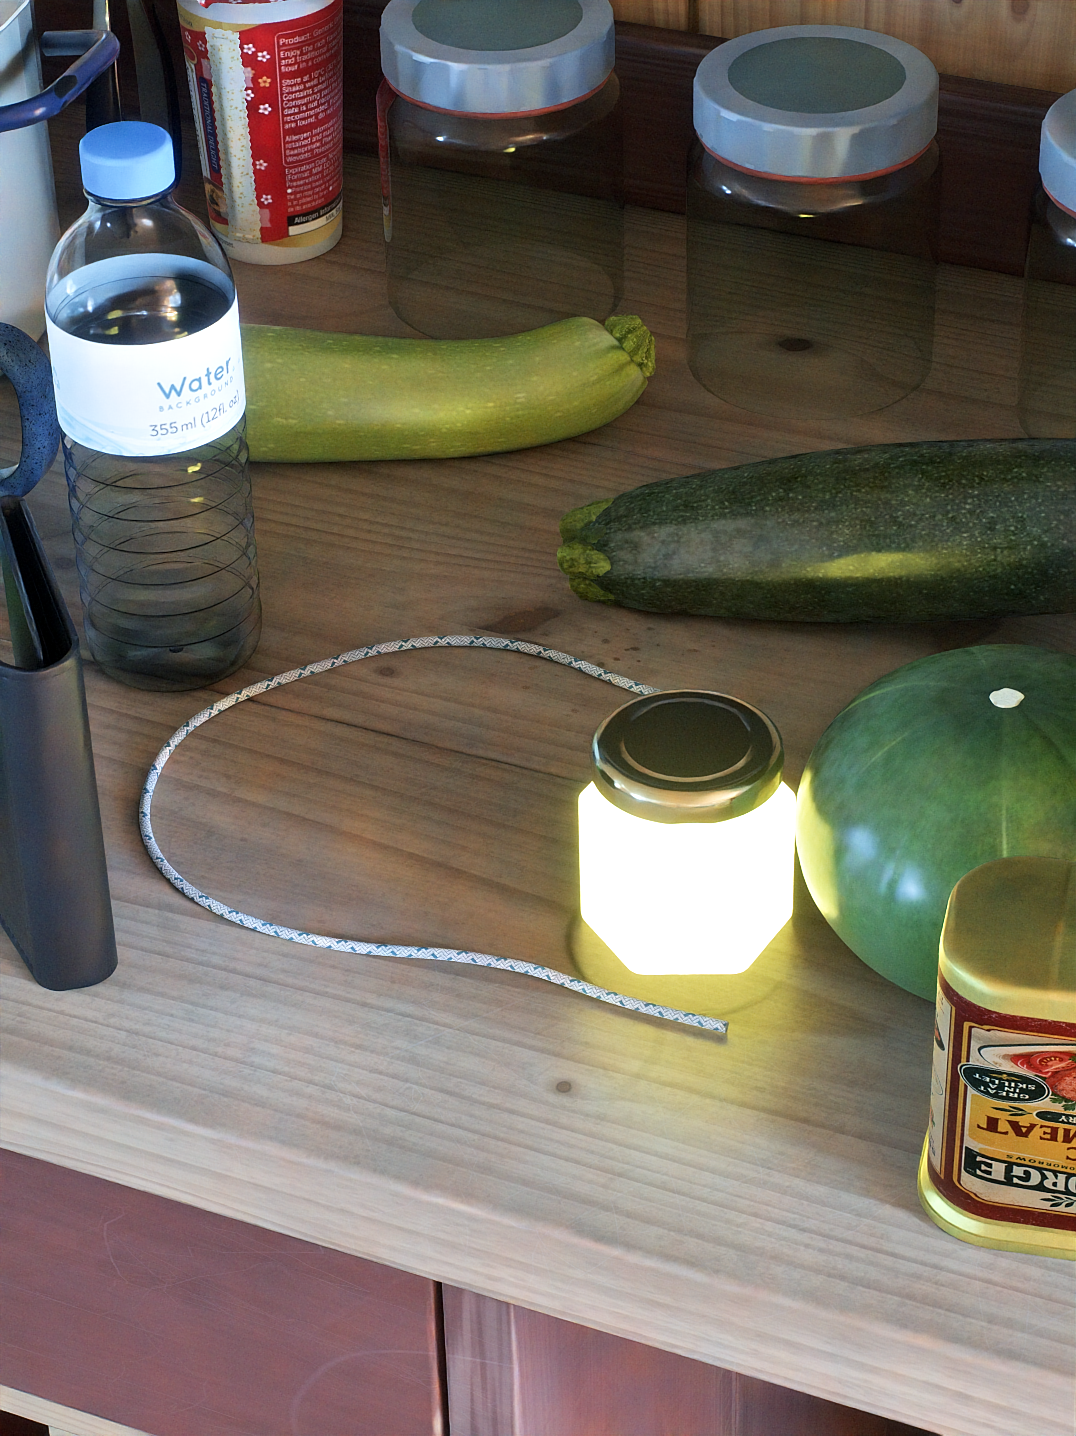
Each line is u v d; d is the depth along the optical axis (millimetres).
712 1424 1147
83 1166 936
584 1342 993
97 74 1163
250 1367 988
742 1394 1175
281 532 1142
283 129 1257
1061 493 1032
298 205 1278
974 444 1054
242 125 1254
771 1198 880
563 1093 915
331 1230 908
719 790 918
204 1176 918
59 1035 938
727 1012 940
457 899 982
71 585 1119
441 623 1096
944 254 1277
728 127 1141
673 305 1260
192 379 1001
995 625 1088
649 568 1073
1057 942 830
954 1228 866
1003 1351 836
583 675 1071
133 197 978
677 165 1304
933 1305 849
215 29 1234
